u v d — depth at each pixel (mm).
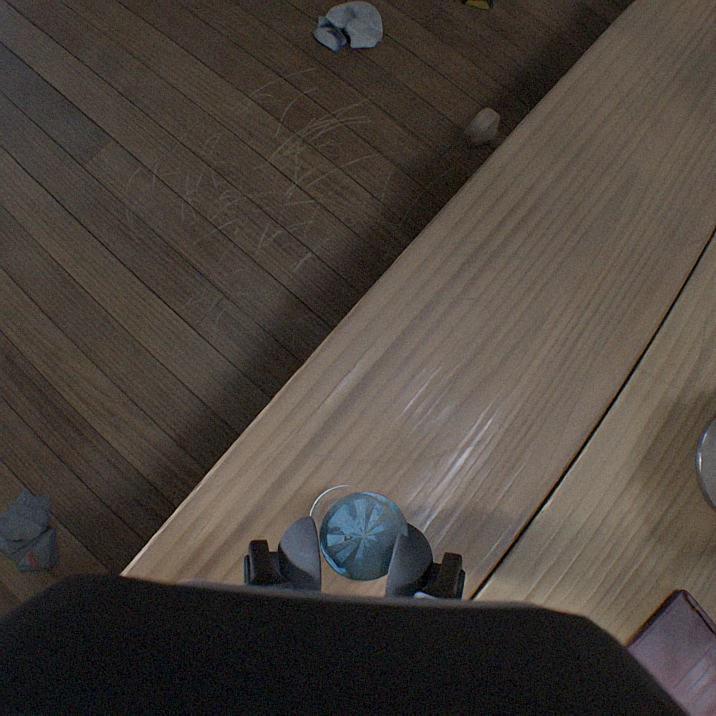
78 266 1039
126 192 1077
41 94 1094
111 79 1119
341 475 302
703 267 354
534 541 307
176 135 1111
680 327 343
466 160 1177
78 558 945
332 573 292
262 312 1067
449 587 186
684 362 339
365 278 1102
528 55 1256
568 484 315
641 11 394
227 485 294
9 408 976
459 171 1172
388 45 1211
